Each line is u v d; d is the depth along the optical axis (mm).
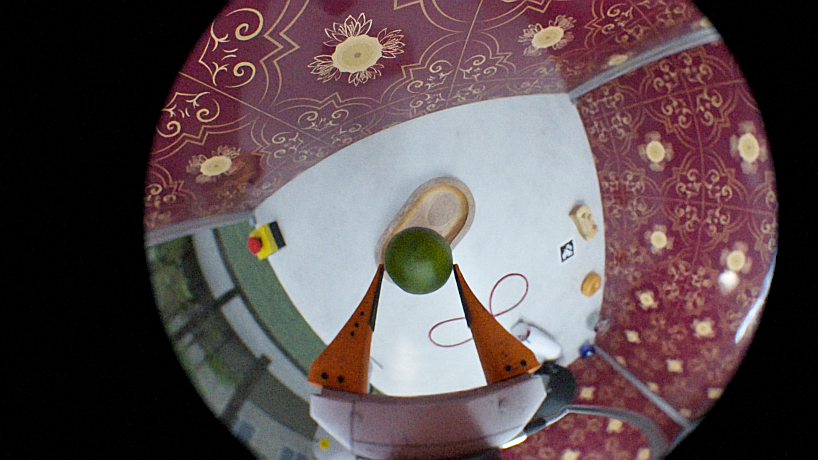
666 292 237
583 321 534
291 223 276
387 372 378
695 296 135
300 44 50
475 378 453
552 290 448
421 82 193
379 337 356
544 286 437
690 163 135
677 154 162
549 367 479
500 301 410
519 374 72
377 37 88
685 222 177
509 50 160
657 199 249
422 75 177
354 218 311
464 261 372
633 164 291
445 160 334
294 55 55
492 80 244
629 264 382
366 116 220
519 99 346
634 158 282
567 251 437
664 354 188
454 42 129
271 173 187
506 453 247
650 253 296
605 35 102
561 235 423
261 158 136
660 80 120
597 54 159
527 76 248
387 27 81
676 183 185
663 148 192
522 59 187
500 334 97
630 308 383
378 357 364
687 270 172
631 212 343
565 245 432
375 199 315
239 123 63
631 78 182
